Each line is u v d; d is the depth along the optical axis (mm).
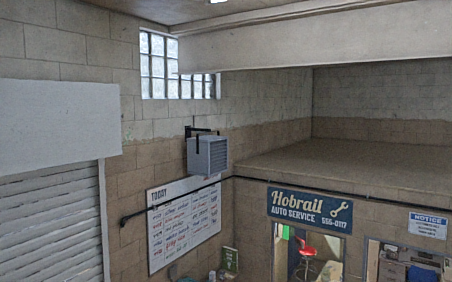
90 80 2205
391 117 5716
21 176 1848
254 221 3877
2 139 1512
